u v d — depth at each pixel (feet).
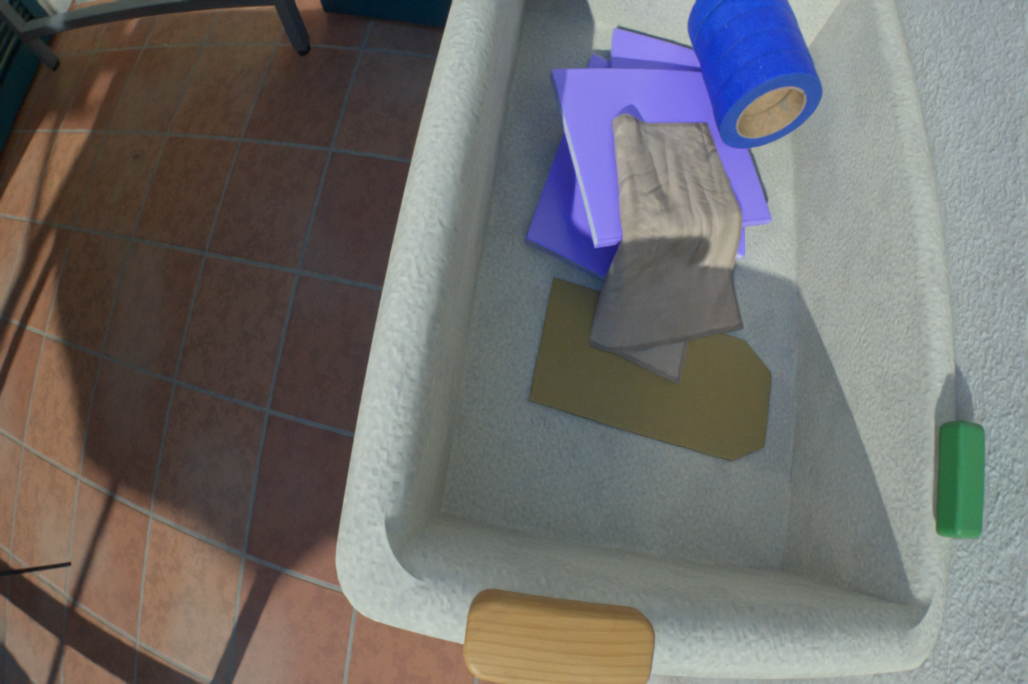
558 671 0.650
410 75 4.002
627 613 0.676
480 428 1.462
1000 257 0.763
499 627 0.662
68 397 3.390
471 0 1.014
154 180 3.803
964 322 0.876
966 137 0.873
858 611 0.793
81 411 3.371
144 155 3.859
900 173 1.026
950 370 0.861
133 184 3.797
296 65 4.032
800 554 1.289
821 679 1.172
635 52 1.677
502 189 1.617
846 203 1.286
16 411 3.342
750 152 1.673
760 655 0.751
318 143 3.862
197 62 4.068
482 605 0.670
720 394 1.481
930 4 0.968
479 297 1.540
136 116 3.953
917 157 0.983
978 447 0.741
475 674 0.651
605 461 1.447
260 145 3.861
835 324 1.301
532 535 1.375
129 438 3.344
